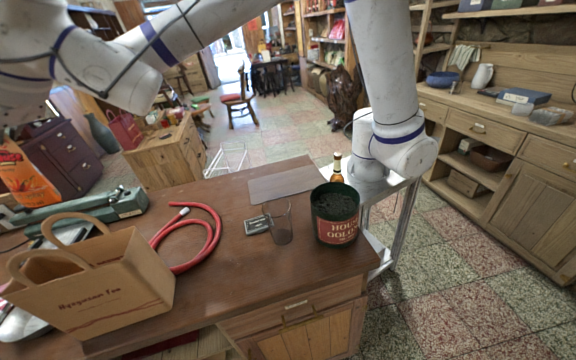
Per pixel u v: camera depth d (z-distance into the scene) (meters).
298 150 3.012
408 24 0.500
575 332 1.116
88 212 0.859
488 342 1.126
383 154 0.768
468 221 1.738
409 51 0.533
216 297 0.585
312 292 0.619
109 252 0.534
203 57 6.228
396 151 0.716
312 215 0.646
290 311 0.648
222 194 0.949
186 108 3.707
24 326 0.580
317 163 2.688
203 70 6.809
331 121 3.487
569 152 1.068
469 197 1.812
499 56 1.614
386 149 0.734
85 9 3.883
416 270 1.472
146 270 0.510
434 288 1.367
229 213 0.846
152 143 1.986
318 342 0.874
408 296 1.348
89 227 0.822
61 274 0.529
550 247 1.236
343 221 0.588
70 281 0.431
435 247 1.591
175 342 0.729
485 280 1.369
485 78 1.656
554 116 1.131
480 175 1.603
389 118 0.649
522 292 1.291
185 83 6.343
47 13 0.323
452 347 1.128
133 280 0.477
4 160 0.451
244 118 4.331
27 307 0.434
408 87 0.584
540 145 1.168
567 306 1.209
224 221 0.814
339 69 3.098
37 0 0.307
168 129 2.238
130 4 5.667
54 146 2.423
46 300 0.439
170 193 1.003
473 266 1.448
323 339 0.870
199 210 0.882
